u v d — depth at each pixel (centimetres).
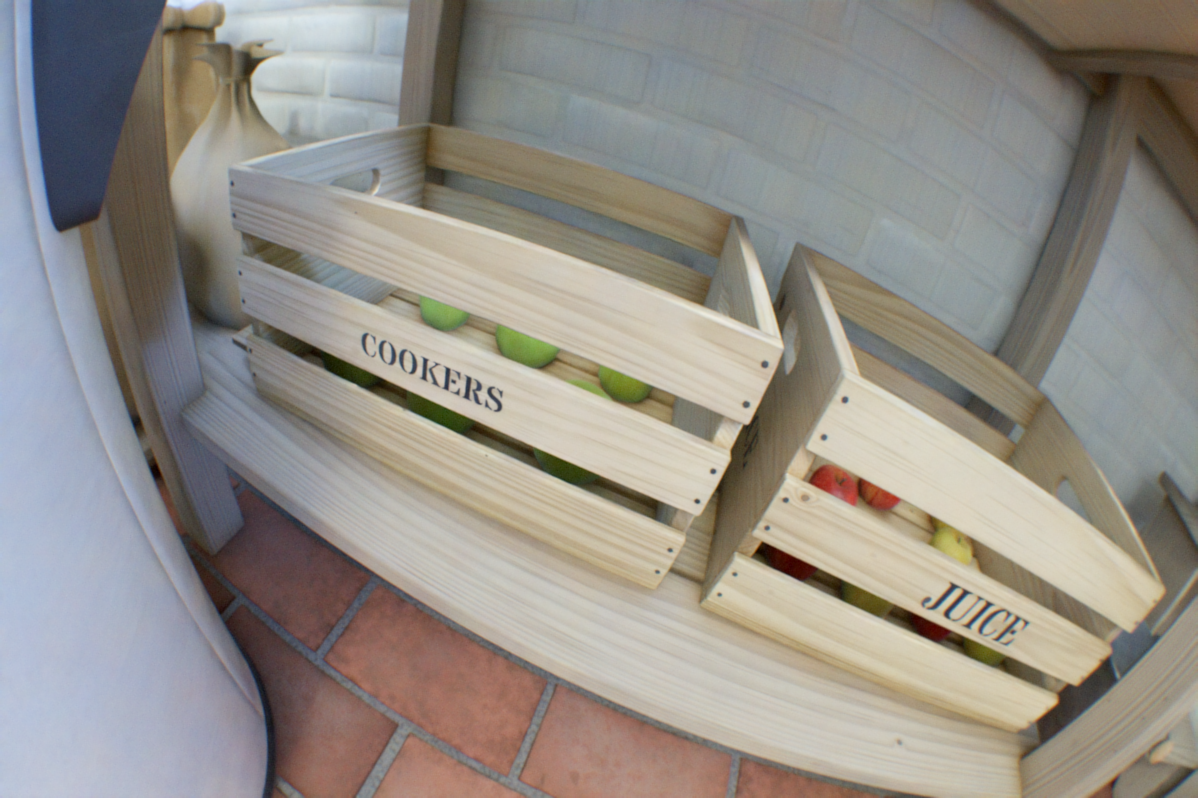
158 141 26.2
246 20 69.7
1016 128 32.0
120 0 9.4
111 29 9.7
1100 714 12.3
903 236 46.2
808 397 25.6
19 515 9.3
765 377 22.4
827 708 26.1
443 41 54.2
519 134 62.8
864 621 25.6
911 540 22.1
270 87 74.8
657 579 31.9
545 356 49.0
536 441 30.1
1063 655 17.0
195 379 37.9
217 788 21.5
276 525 52.2
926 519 42.4
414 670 43.0
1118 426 34.4
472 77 61.0
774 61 44.7
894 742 23.4
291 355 36.7
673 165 56.1
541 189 51.3
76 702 11.0
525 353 48.4
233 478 55.7
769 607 29.0
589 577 33.2
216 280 63.7
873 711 25.6
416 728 38.7
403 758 36.0
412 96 58.4
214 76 67.1
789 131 47.8
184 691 19.5
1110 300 30.8
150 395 33.5
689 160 55.0
